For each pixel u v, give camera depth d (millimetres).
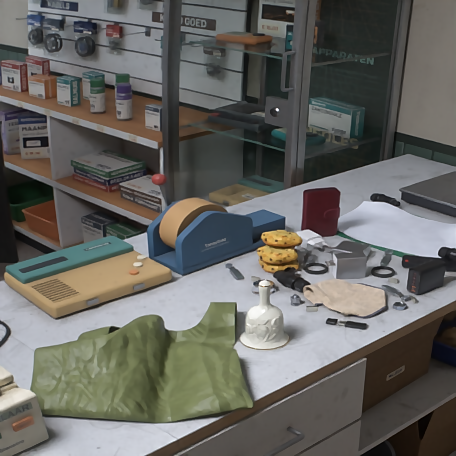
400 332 1579
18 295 1551
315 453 1545
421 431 2445
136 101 3002
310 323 1558
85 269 1598
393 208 2046
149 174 3203
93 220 3191
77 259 1603
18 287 1531
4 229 3257
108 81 3121
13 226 3462
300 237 1718
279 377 1390
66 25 3124
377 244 1885
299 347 1480
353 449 1654
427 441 2207
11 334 1423
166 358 1397
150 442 1201
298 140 2183
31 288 1511
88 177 3037
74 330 1458
